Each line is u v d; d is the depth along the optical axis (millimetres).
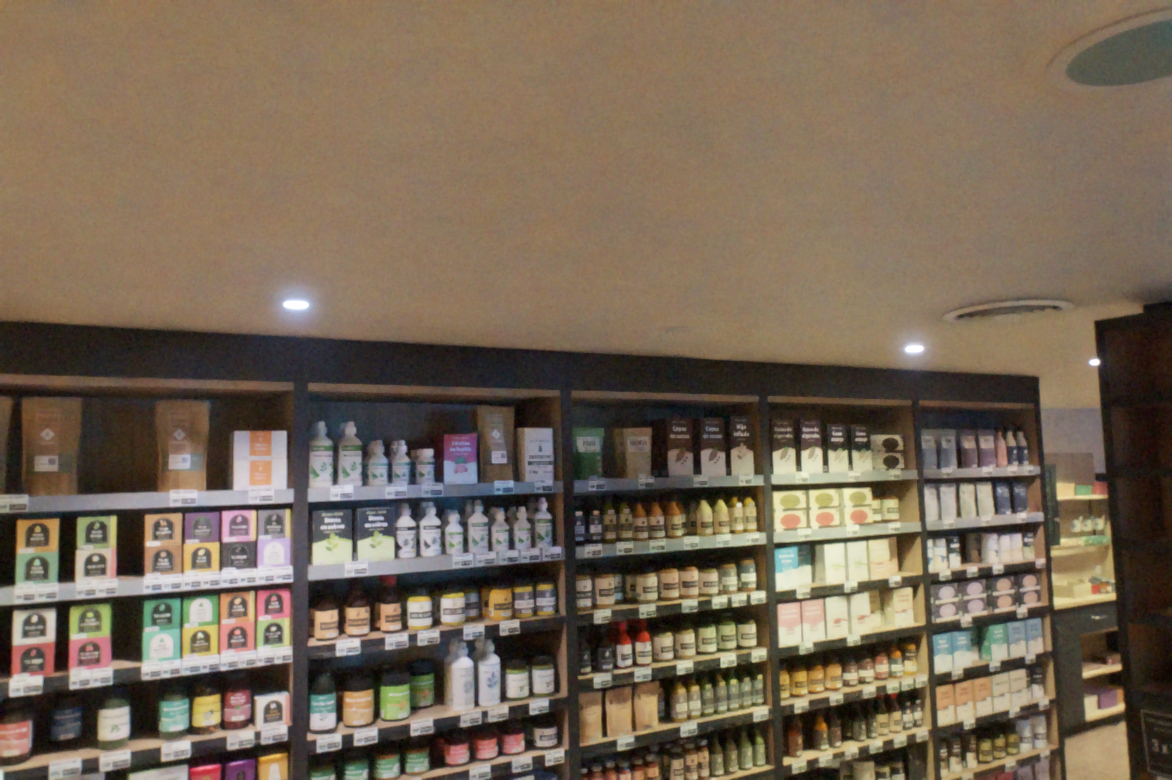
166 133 1000
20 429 2367
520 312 2152
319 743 2351
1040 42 838
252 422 2664
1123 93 958
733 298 2047
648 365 2996
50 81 865
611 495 2993
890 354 3147
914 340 2811
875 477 3496
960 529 4235
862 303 2152
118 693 2164
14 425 2361
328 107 942
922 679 3523
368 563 2461
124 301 1903
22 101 908
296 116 963
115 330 2198
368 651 2776
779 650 3175
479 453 2770
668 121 1004
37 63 828
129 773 2150
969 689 3683
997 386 3932
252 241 1457
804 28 800
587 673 2810
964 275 1864
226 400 2633
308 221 1353
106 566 2155
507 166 1136
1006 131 1061
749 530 3194
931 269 1798
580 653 2810
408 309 2076
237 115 957
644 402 3138
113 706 2154
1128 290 2076
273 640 2332
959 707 3639
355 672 2549
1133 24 797
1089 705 6163
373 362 2519
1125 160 1175
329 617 2422
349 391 2485
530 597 2735
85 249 1479
